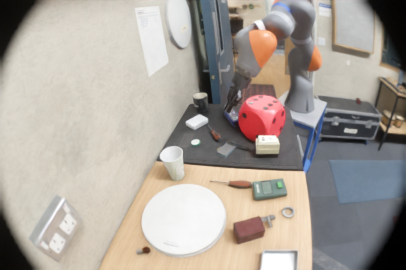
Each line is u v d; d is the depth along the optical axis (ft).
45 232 0.839
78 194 1.357
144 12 2.082
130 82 2.061
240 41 2.176
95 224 1.521
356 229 3.503
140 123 2.340
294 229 1.540
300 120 3.695
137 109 2.254
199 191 2.029
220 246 1.549
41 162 1.000
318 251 3.453
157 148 2.812
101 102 1.636
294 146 2.490
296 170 2.171
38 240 0.759
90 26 1.305
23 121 0.836
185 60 3.698
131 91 2.100
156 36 2.486
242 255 1.440
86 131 1.471
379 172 4.689
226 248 1.523
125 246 1.598
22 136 0.833
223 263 1.403
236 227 1.527
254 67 2.220
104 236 1.622
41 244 0.762
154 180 2.328
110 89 1.742
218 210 1.803
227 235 1.634
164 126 3.006
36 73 0.890
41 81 0.950
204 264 1.416
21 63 0.739
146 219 1.789
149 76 2.446
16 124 0.777
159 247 1.526
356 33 4.457
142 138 2.402
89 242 1.396
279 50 20.074
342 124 5.779
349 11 4.064
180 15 3.060
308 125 3.567
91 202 1.507
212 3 3.373
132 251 1.553
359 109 5.455
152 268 1.404
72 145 1.315
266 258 1.358
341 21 4.459
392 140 5.732
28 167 0.879
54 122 1.120
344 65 5.647
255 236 1.499
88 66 1.402
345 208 4.175
